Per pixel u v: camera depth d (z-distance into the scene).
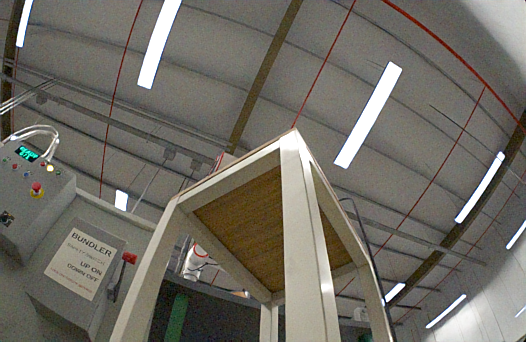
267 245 0.708
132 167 8.239
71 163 8.269
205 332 1.145
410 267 10.063
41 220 0.689
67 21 5.918
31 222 0.631
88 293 0.566
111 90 7.052
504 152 7.152
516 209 8.099
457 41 5.871
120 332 0.328
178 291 0.989
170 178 8.369
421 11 5.638
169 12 4.511
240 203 0.648
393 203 8.528
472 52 5.939
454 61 6.179
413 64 6.399
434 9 5.331
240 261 0.741
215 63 6.714
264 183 0.621
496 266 8.180
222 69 6.787
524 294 5.940
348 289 10.665
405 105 6.779
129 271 0.827
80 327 0.478
